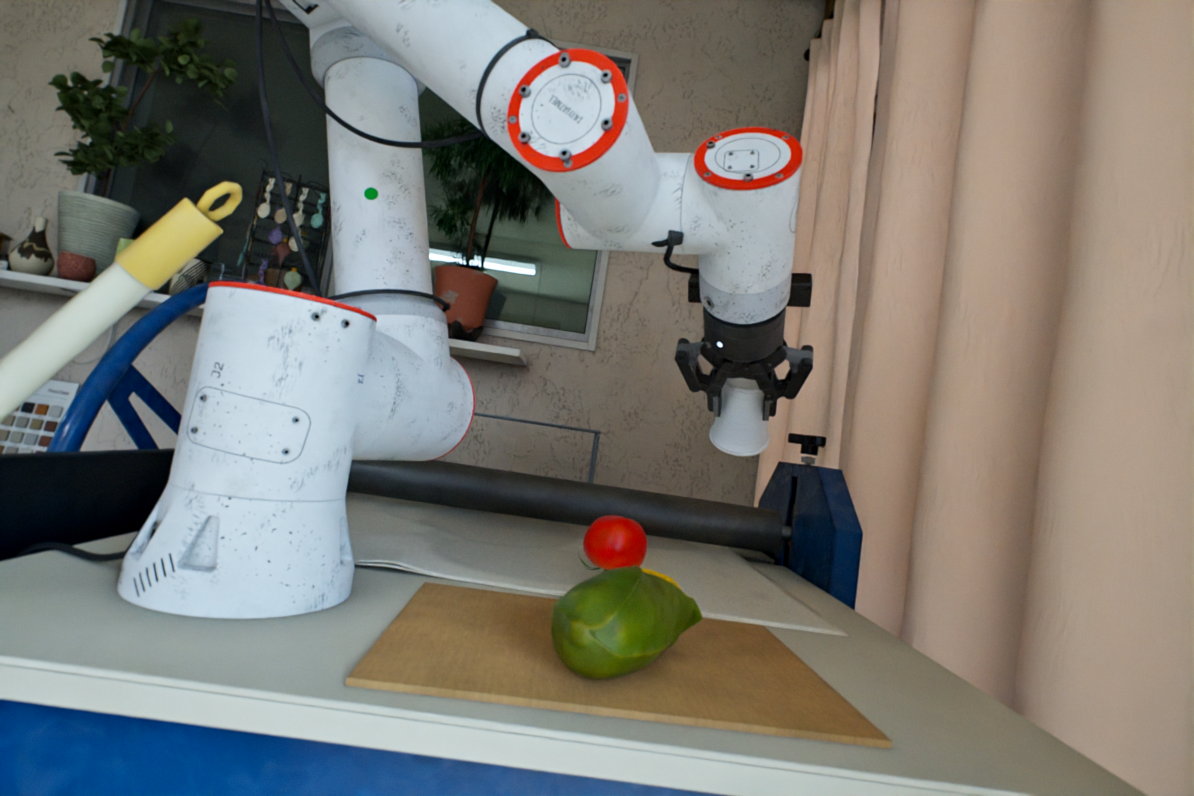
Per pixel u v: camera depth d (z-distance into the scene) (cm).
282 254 163.5
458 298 171.0
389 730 31.0
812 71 167.8
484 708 32.7
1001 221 79.2
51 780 32.4
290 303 43.1
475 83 42.8
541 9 196.2
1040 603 57.4
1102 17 61.0
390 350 53.2
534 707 33.6
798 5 199.9
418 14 44.2
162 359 182.4
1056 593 56.0
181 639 35.6
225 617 39.7
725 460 187.1
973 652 74.1
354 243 59.3
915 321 100.3
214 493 41.5
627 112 38.4
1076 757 37.9
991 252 79.3
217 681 31.2
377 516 83.5
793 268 155.7
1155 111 57.0
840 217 139.0
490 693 33.6
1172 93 56.6
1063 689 54.2
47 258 165.4
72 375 181.0
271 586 41.1
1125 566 53.4
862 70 134.1
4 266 166.1
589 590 36.5
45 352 34.2
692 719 34.3
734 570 82.9
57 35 189.0
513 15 195.6
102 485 59.1
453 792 33.2
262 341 42.5
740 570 83.6
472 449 184.2
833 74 151.3
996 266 78.8
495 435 184.6
